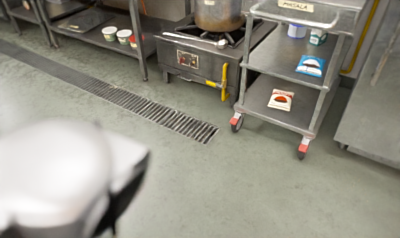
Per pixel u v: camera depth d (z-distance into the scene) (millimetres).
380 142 1372
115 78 2296
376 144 1390
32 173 154
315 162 1583
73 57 2585
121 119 1905
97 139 180
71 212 152
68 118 1926
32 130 173
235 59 1675
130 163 184
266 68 1464
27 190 149
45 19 2540
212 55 1754
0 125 1886
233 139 1737
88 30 2487
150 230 1301
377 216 1327
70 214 154
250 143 1708
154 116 2067
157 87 2183
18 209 145
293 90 1794
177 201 1415
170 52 1962
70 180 156
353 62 1951
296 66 1472
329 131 1770
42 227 151
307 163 1579
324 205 1377
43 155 162
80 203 154
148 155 205
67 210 151
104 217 183
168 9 2627
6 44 2846
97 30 2483
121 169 179
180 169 1570
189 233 1286
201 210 1374
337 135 1484
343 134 1460
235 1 1747
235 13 1800
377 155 1421
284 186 1467
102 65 2461
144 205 1402
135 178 197
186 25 2060
